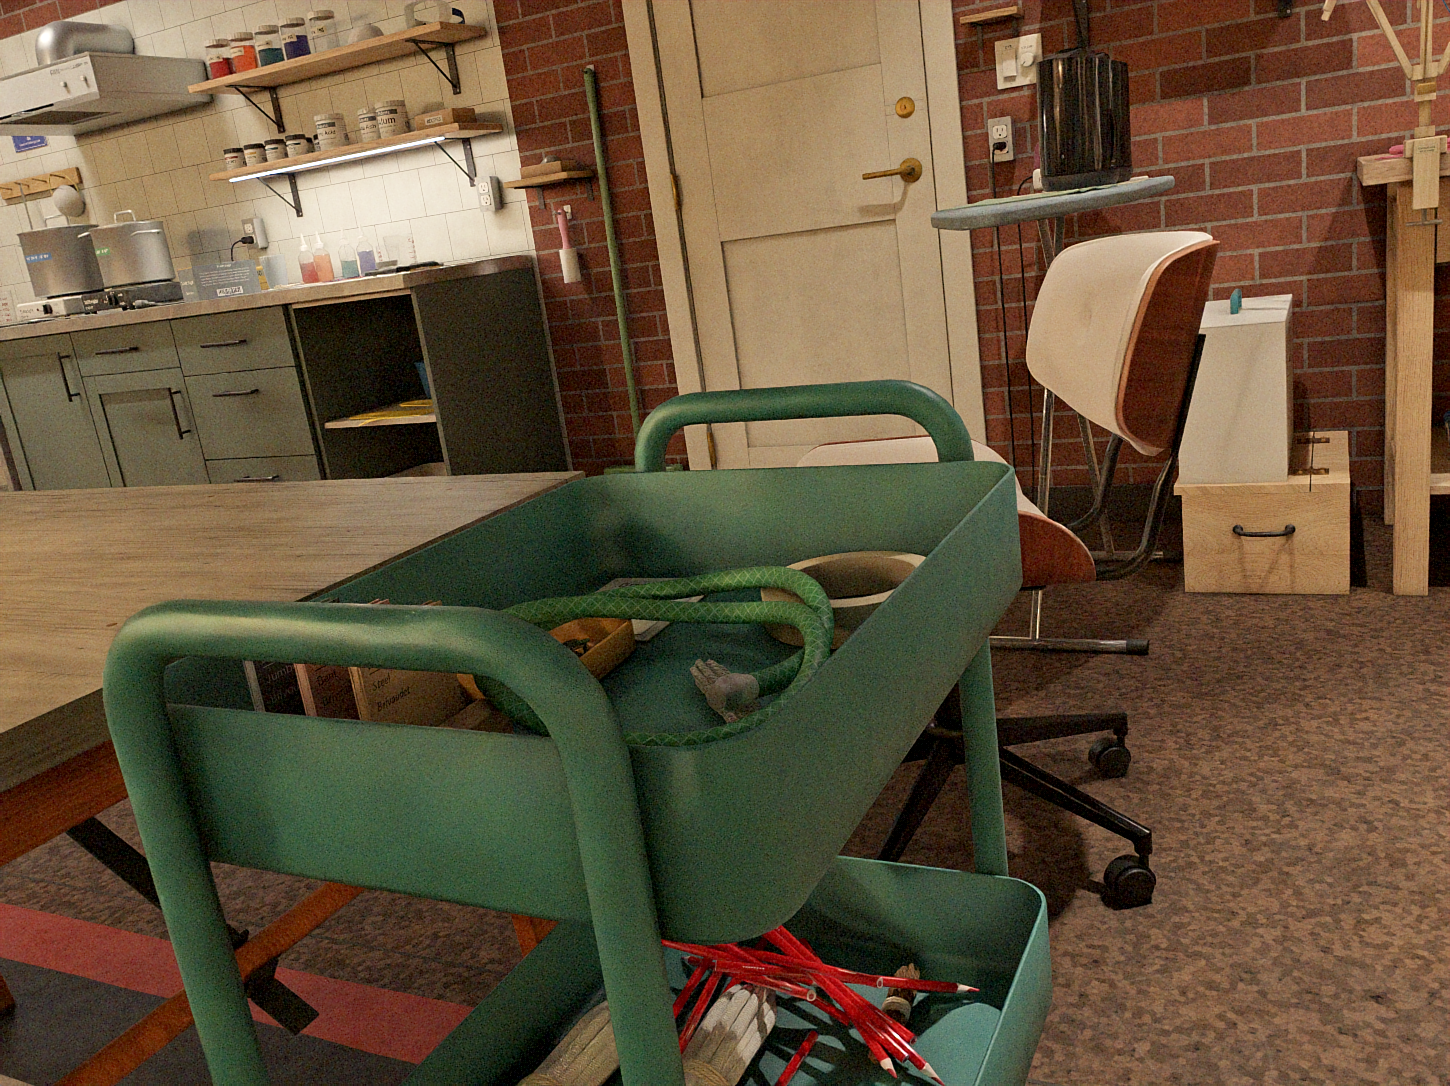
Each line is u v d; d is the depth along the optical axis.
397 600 0.675
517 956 1.624
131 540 0.951
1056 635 2.484
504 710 0.547
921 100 3.137
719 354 3.613
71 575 0.855
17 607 0.783
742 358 3.596
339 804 0.461
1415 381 2.312
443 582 0.710
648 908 0.388
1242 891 1.542
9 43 4.544
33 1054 1.559
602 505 0.844
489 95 3.697
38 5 4.421
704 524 0.818
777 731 0.396
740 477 0.795
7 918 1.923
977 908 0.813
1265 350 2.430
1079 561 1.424
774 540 0.798
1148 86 2.892
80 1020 1.619
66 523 1.070
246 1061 0.516
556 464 3.920
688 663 0.661
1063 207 2.022
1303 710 2.007
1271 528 2.507
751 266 3.496
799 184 3.349
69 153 4.576
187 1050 1.522
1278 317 2.449
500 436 3.657
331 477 3.672
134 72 3.913
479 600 0.740
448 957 1.645
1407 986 1.331
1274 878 1.560
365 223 4.053
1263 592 2.552
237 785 0.485
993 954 0.818
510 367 3.702
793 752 0.407
